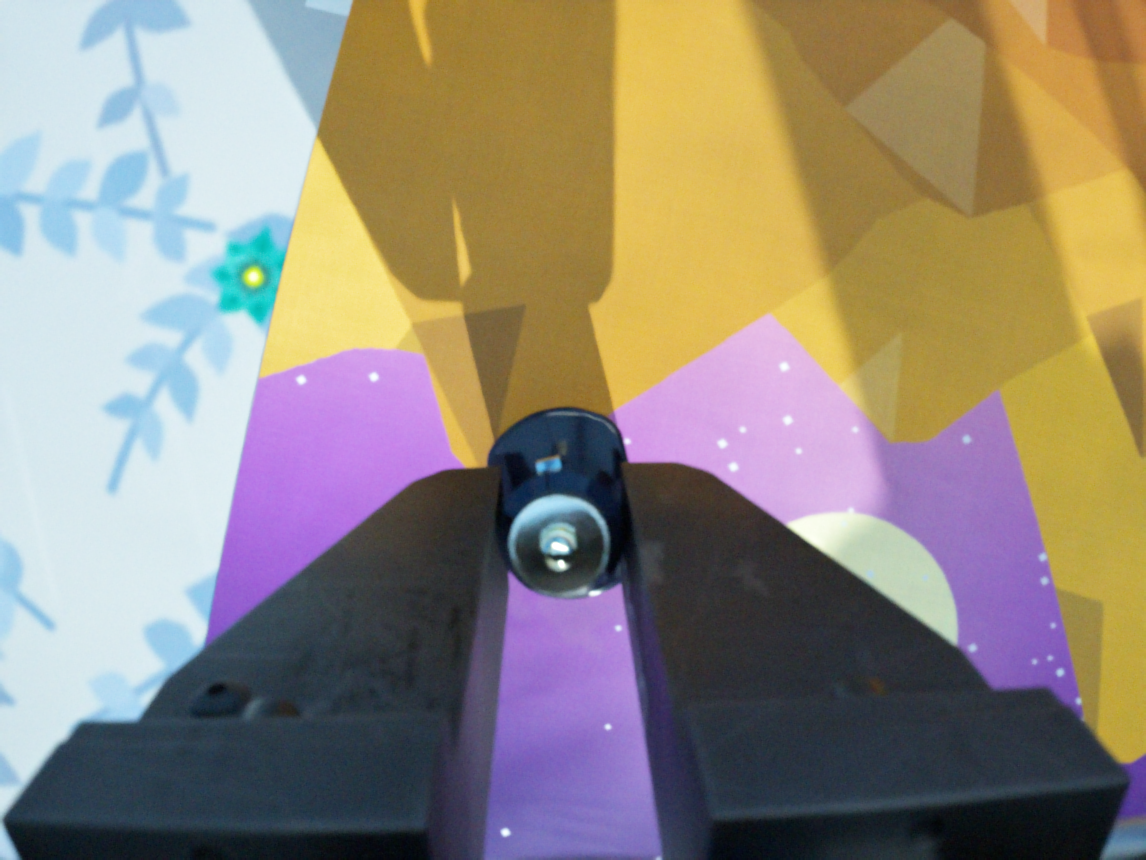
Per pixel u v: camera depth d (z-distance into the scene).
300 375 0.177
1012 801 0.055
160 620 0.182
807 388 0.175
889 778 0.057
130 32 0.175
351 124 0.174
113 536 0.181
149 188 0.177
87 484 0.181
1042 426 0.175
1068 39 0.170
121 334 0.179
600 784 0.181
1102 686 0.178
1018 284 0.173
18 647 0.183
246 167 0.176
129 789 0.057
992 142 0.172
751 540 0.108
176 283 0.178
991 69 0.171
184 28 0.175
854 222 0.173
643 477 0.129
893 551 0.177
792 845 0.056
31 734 0.184
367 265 0.176
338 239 0.176
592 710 0.180
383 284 0.176
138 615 0.182
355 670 0.082
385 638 0.088
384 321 0.176
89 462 0.180
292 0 0.174
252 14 0.175
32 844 0.055
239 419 0.179
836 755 0.060
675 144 0.173
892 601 0.093
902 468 0.176
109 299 0.178
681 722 0.074
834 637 0.086
